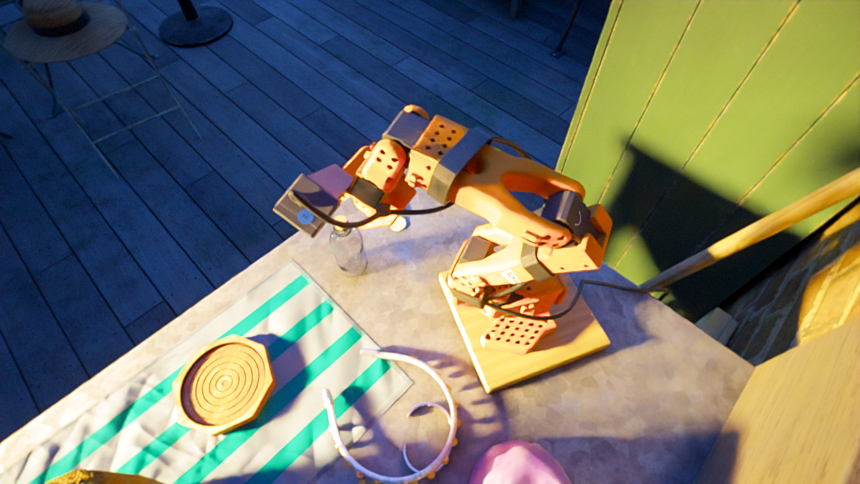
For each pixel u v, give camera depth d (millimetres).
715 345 512
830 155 674
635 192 989
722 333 813
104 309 1465
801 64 630
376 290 551
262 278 560
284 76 2187
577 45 2342
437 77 2181
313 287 552
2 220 1673
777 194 767
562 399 477
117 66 2224
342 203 630
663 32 738
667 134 846
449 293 529
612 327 524
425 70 2213
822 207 513
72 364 1360
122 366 495
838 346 369
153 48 2314
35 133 1944
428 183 319
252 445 449
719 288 985
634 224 1050
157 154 1874
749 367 497
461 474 435
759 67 670
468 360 501
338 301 542
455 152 308
